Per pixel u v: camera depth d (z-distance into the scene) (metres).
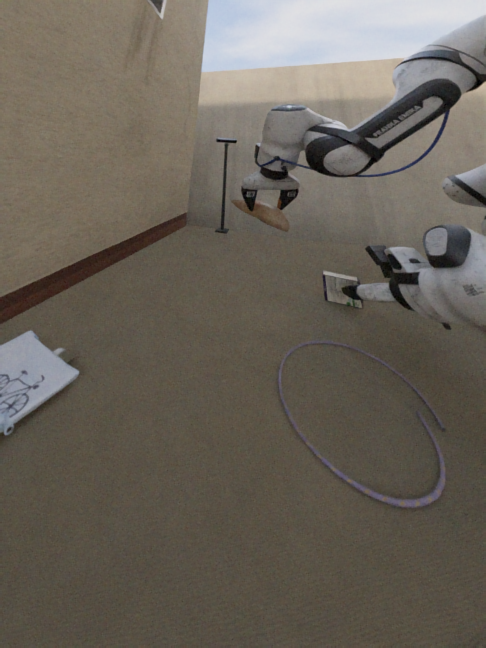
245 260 0.818
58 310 0.506
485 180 0.585
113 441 0.271
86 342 0.419
